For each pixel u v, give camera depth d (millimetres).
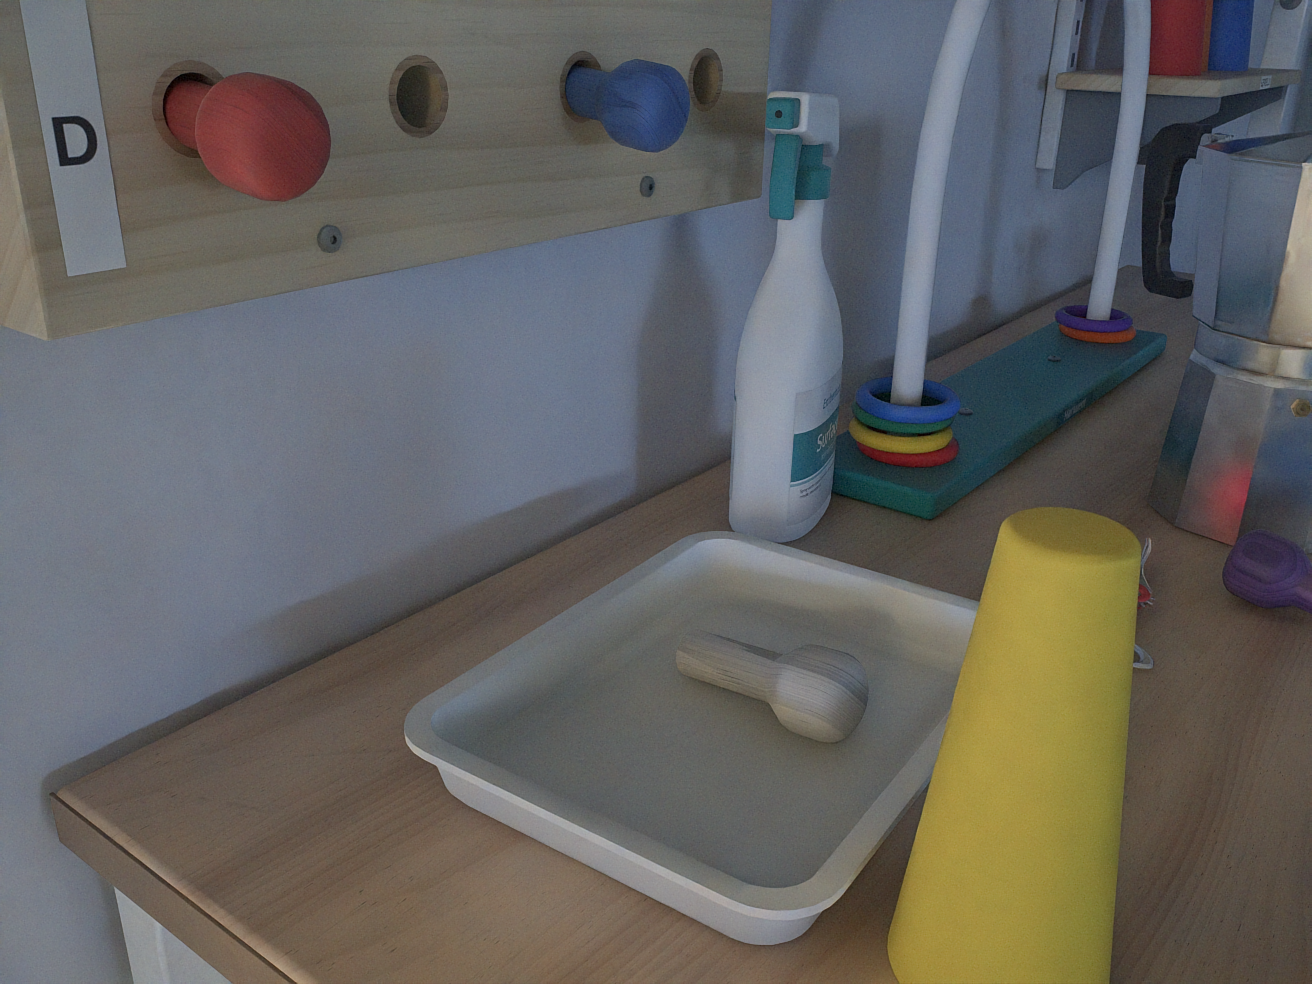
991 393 971
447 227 543
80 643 504
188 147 431
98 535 498
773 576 647
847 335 1010
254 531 562
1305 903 444
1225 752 535
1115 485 839
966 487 806
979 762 361
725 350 859
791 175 651
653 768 511
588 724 542
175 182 431
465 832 474
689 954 415
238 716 548
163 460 514
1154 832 482
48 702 499
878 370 1078
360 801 491
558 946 417
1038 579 337
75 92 394
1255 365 713
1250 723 558
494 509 698
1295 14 1476
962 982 379
